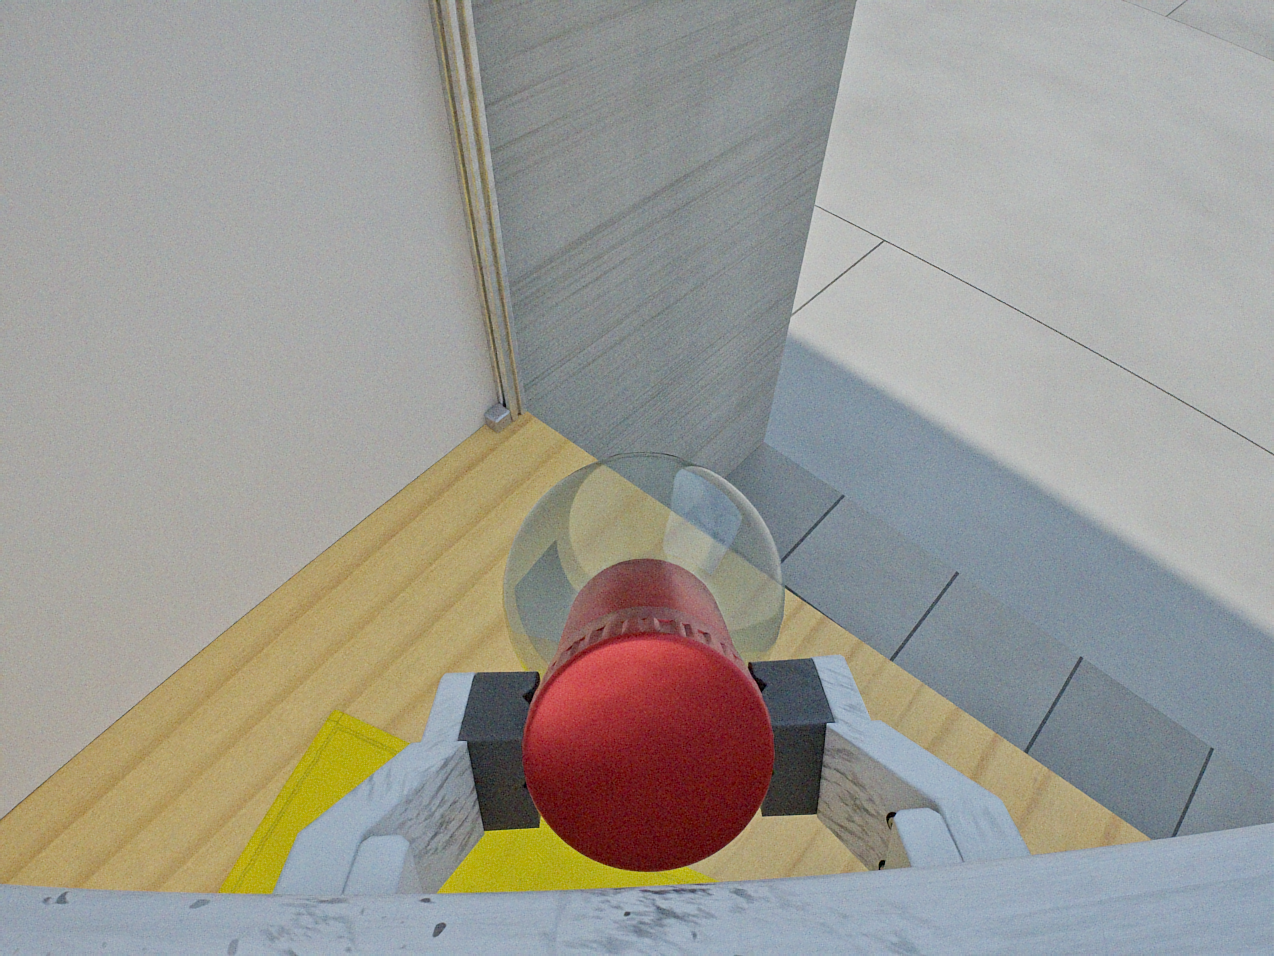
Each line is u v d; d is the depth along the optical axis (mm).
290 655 617
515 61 686
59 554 464
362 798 92
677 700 94
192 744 569
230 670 607
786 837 547
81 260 385
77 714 540
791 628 647
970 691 1486
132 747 564
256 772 559
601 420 1194
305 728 582
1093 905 67
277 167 449
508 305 667
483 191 575
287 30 406
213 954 64
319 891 79
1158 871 70
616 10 739
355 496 672
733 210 1134
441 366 671
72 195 363
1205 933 63
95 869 510
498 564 675
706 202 1067
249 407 529
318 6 411
